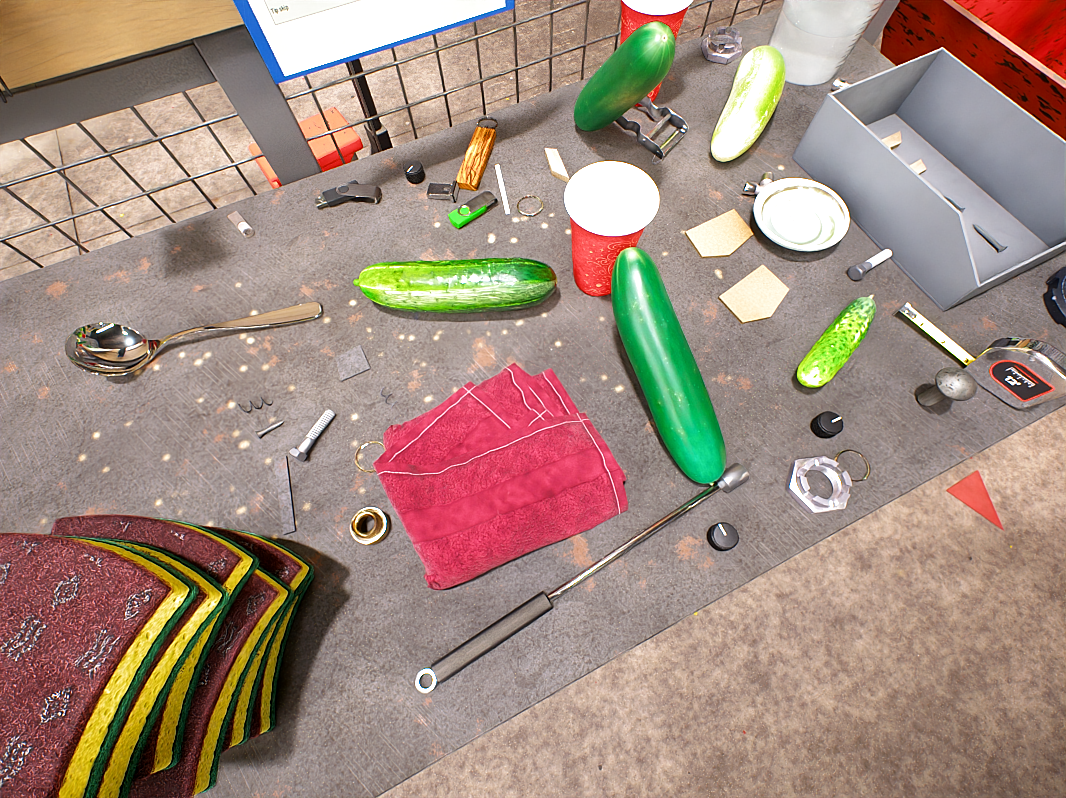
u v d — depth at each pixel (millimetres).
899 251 498
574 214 440
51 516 421
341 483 428
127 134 1874
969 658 1166
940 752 1097
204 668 284
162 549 285
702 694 1143
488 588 393
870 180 494
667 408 389
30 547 238
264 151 544
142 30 405
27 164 1819
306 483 428
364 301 500
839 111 493
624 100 468
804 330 480
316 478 430
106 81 442
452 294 452
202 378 469
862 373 461
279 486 424
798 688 1146
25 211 1734
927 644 1178
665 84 617
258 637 306
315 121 1218
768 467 428
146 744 250
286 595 315
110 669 220
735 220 529
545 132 589
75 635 224
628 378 463
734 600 1219
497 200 540
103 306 501
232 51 457
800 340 475
